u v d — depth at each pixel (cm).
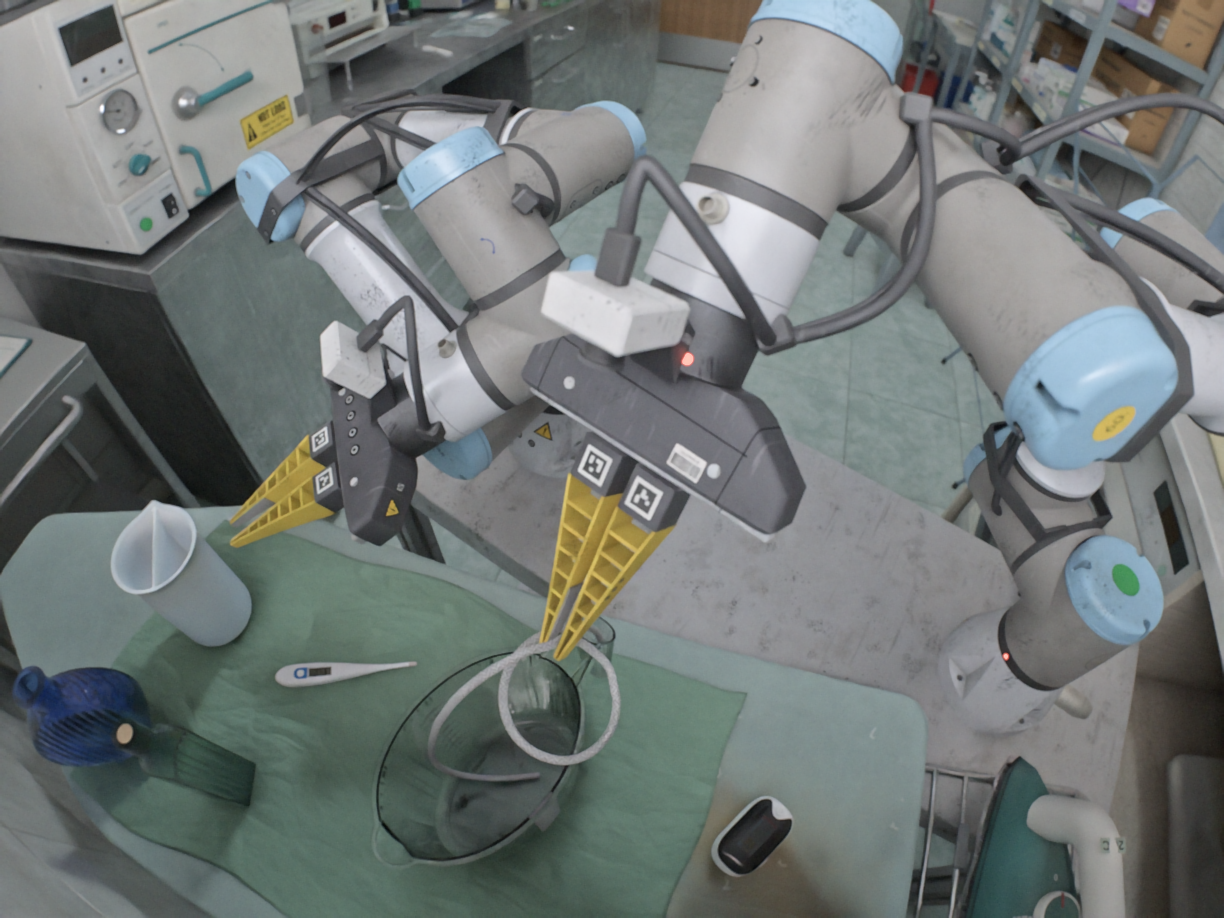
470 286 34.9
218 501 137.3
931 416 189.9
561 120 37.3
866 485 68.2
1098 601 36.5
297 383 121.1
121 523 53.6
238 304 97.8
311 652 47.4
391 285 45.4
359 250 44.1
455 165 30.8
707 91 378.9
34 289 90.5
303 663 46.7
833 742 45.0
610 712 46.1
